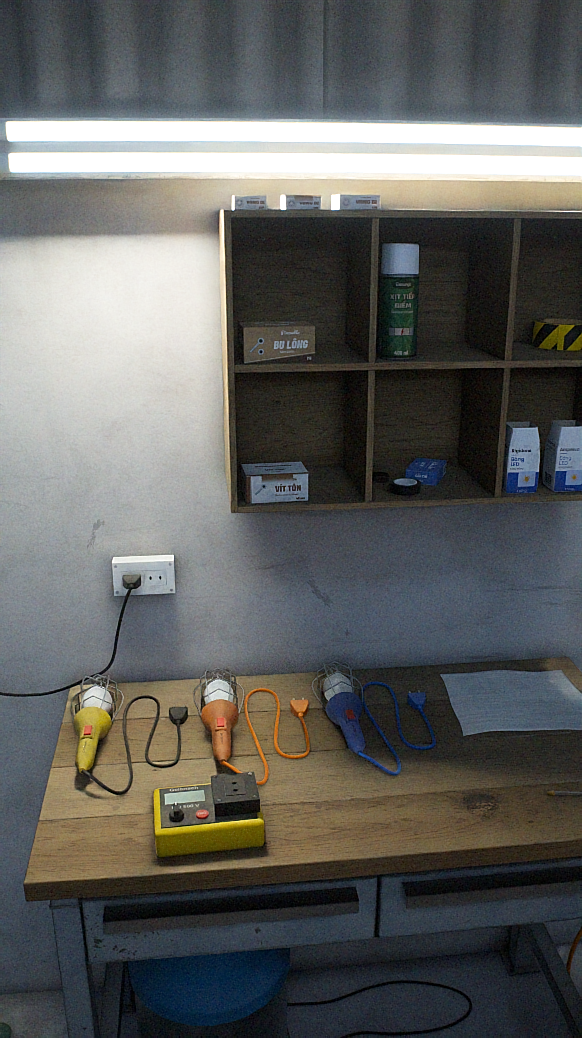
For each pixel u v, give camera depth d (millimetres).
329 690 1760
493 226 1536
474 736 1691
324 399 1734
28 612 1813
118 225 1591
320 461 1774
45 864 1353
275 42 1541
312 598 1877
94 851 1383
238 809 1386
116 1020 1846
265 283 1649
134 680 1891
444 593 1910
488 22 1574
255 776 1571
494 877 1439
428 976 2189
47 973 2124
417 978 2184
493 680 1893
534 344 1662
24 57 1501
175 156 1451
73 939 1394
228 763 1609
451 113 1595
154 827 1439
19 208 1561
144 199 1581
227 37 1533
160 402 1704
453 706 1793
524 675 1913
